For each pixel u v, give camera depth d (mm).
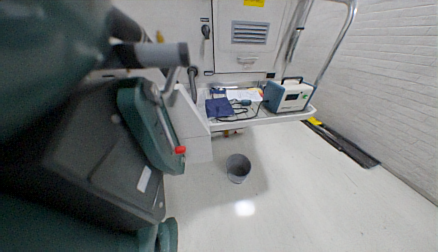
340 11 1598
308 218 945
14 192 118
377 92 1341
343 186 1166
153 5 584
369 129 1454
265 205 1032
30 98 60
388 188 1132
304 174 1287
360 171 1308
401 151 1188
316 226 898
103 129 179
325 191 1129
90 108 161
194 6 621
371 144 1446
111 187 176
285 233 867
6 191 107
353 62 1542
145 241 318
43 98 70
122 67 203
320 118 2133
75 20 69
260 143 1695
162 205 340
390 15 1145
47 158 109
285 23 765
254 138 1783
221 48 773
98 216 205
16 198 106
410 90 1088
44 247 108
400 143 1192
